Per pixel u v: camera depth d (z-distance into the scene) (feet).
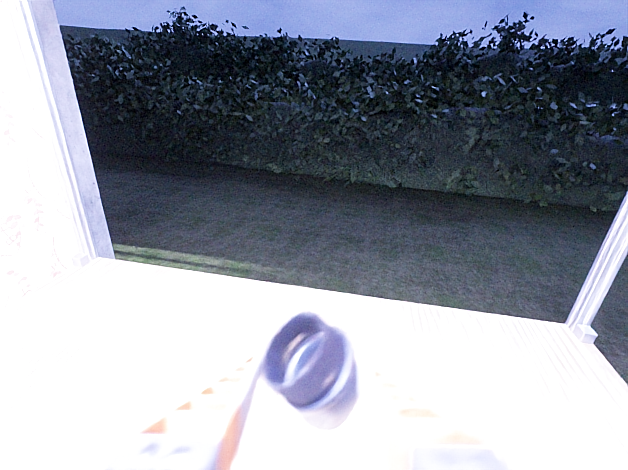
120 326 2.253
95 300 2.495
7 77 2.218
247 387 0.423
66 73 3.062
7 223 2.327
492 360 2.124
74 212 2.783
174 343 2.137
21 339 2.102
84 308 2.404
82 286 2.648
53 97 2.454
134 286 2.683
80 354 2.013
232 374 0.459
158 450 0.275
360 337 2.271
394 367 2.041
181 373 1.924
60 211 2.728
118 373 1.900
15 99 2.284
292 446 1.569
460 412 1.773
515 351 2.206
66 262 2.841
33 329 2.187
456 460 0.282
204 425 0.336
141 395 1.777
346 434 1.635
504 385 1.947
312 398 0.487
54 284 2.655
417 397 0.411
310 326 0.587
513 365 2.092
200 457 0.270
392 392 0.424
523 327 2.434
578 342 2.312
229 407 0.357
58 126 2.537
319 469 1.480
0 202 2.266
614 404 1.861
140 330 2.228
